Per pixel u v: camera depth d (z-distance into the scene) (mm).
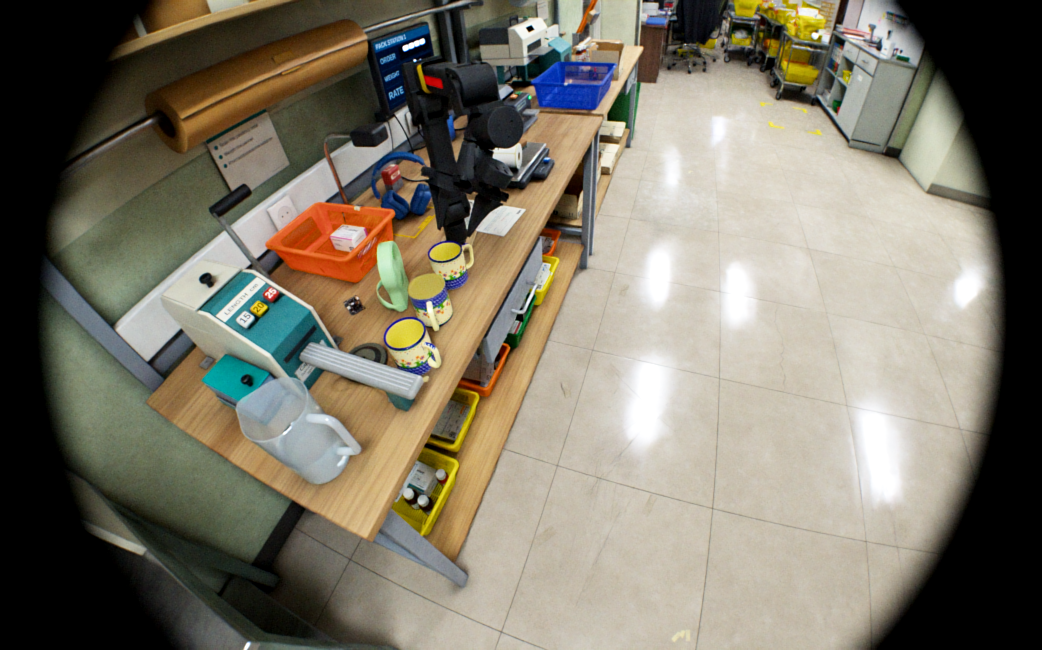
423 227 1133
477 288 923
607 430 1555
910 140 2967
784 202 2656
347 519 566
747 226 2467
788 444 1422
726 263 2217
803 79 4123
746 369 1693
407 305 901
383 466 627
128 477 757
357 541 1308
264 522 1205
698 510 1296
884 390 1523
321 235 1139
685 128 3727
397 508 1218
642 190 2874
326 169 1164
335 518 567
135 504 775
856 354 1678
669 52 6457
